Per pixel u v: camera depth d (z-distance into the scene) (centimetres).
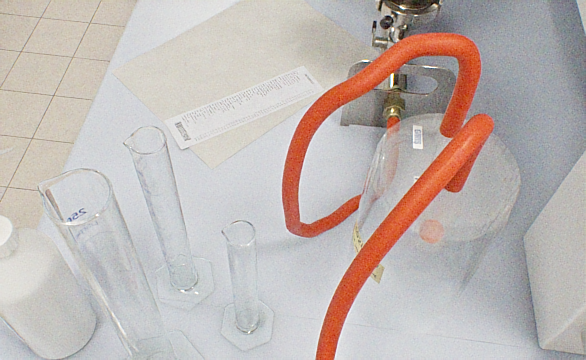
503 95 84.8
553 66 88.7
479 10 96.4
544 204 73.5
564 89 85.8
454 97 45.2
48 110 200.0
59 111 199.8
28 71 211.1
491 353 62.0
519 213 72.6
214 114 81.3
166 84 84.7
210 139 78.7
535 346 62.6
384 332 63.1
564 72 87.9
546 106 83.7
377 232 38.2
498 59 89.4
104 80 85.1
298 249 68.9
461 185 44.3
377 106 76.7
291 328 63.1
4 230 46.5
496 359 61.6
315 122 45.0
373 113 77.9
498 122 81.7
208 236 69.7
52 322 54.0
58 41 221.0
